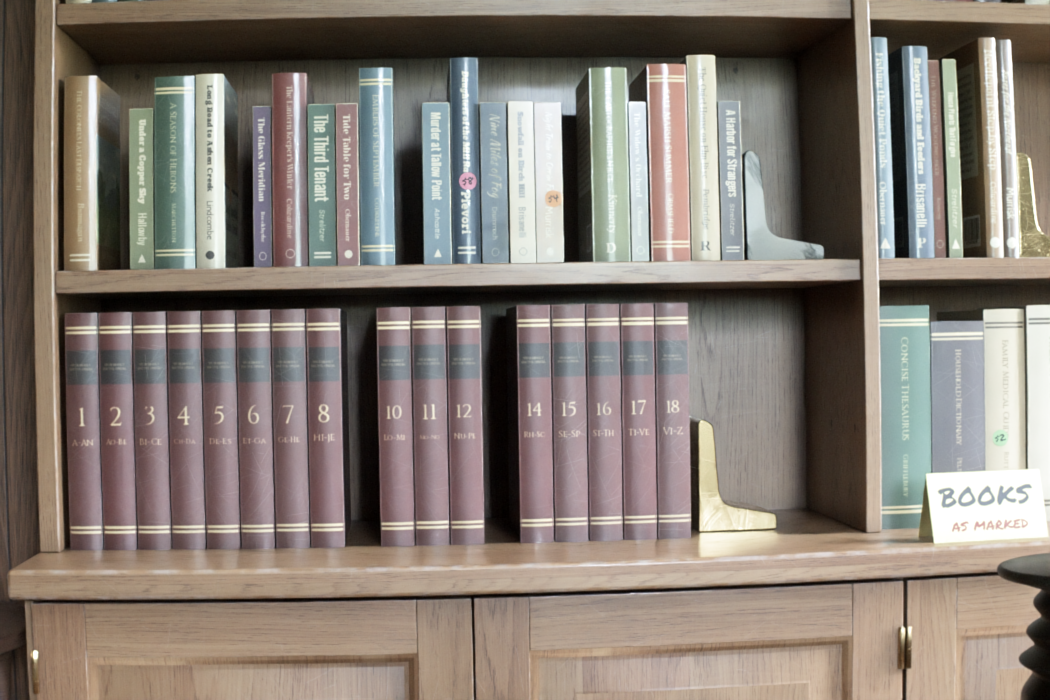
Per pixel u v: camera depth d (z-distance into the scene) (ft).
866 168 5.501
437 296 6.260
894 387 5.579
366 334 6.241
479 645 5.034
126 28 5.469
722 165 5.543
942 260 5.543
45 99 5.323
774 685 5.098
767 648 5.119
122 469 5.391
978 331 5.610
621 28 5.710
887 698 5.118
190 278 5.375
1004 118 5.625
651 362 5.516
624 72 5.541
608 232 5.524
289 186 5.464
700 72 5.536
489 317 6.273
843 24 5.648
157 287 5.367
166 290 5.370
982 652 5.158
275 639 4.994
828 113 5.903
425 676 5.022
